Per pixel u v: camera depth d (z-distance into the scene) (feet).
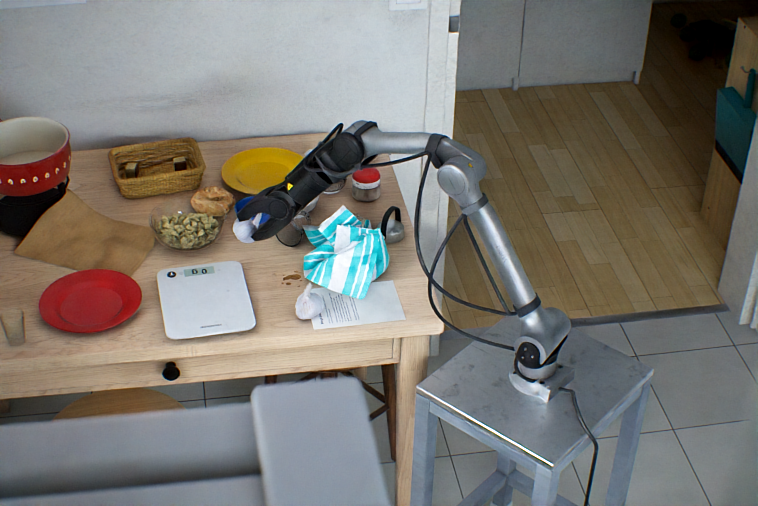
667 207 13.251
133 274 8.066
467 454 10.186
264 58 9.191
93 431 2.158
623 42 15.092
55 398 10.634
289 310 7.791
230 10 8.913
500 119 14.729
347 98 9.514
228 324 7.574
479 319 11.636
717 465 10.103
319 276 7.980
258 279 8.047
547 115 14.833
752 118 11.426
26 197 8.712
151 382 7.798
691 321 11.658
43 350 7.426
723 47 16.493
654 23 17.046
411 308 7.829
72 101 9.131
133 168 8.914
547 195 13.396
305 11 9.018
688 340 11.427
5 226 8.414
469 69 14.970
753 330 11.558
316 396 2.168
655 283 12.138
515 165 13.886
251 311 7.682
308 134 9.564
